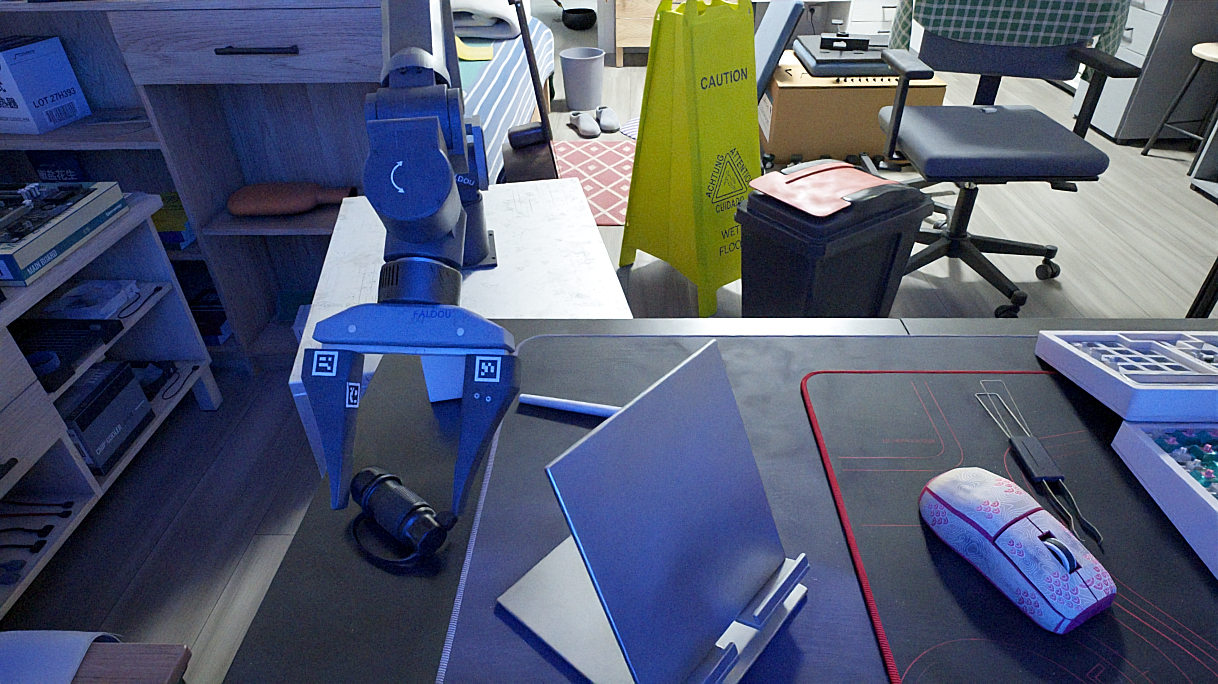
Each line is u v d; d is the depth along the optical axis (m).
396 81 0.546
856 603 0.458
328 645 0.443
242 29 1.365
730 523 0.425
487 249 0.935
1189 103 3.089
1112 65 1.830
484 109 2.232
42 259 1.207
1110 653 0.423
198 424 1.734
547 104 3.670
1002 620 0.442
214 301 1.939
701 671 0.400
